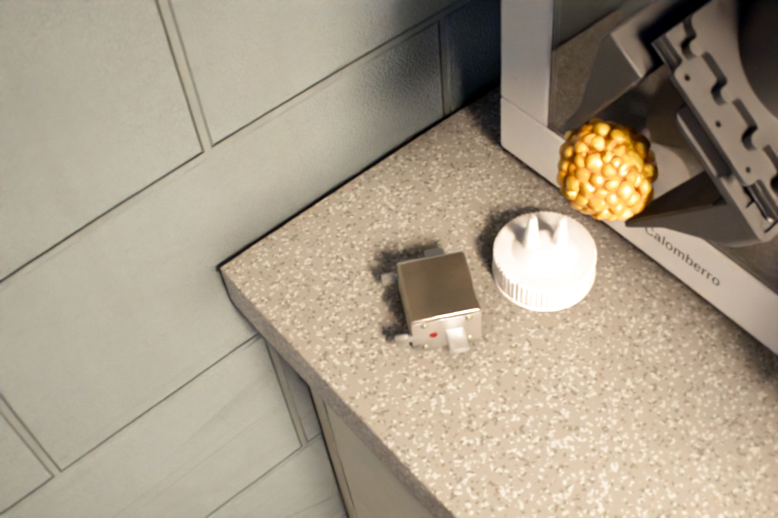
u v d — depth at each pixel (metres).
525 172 0.675
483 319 0.596
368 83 0.647
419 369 0.577
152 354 0.661
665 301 0.593
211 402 0.746
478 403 0.558
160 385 0.689
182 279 0.637
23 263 0.532
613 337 0.579
